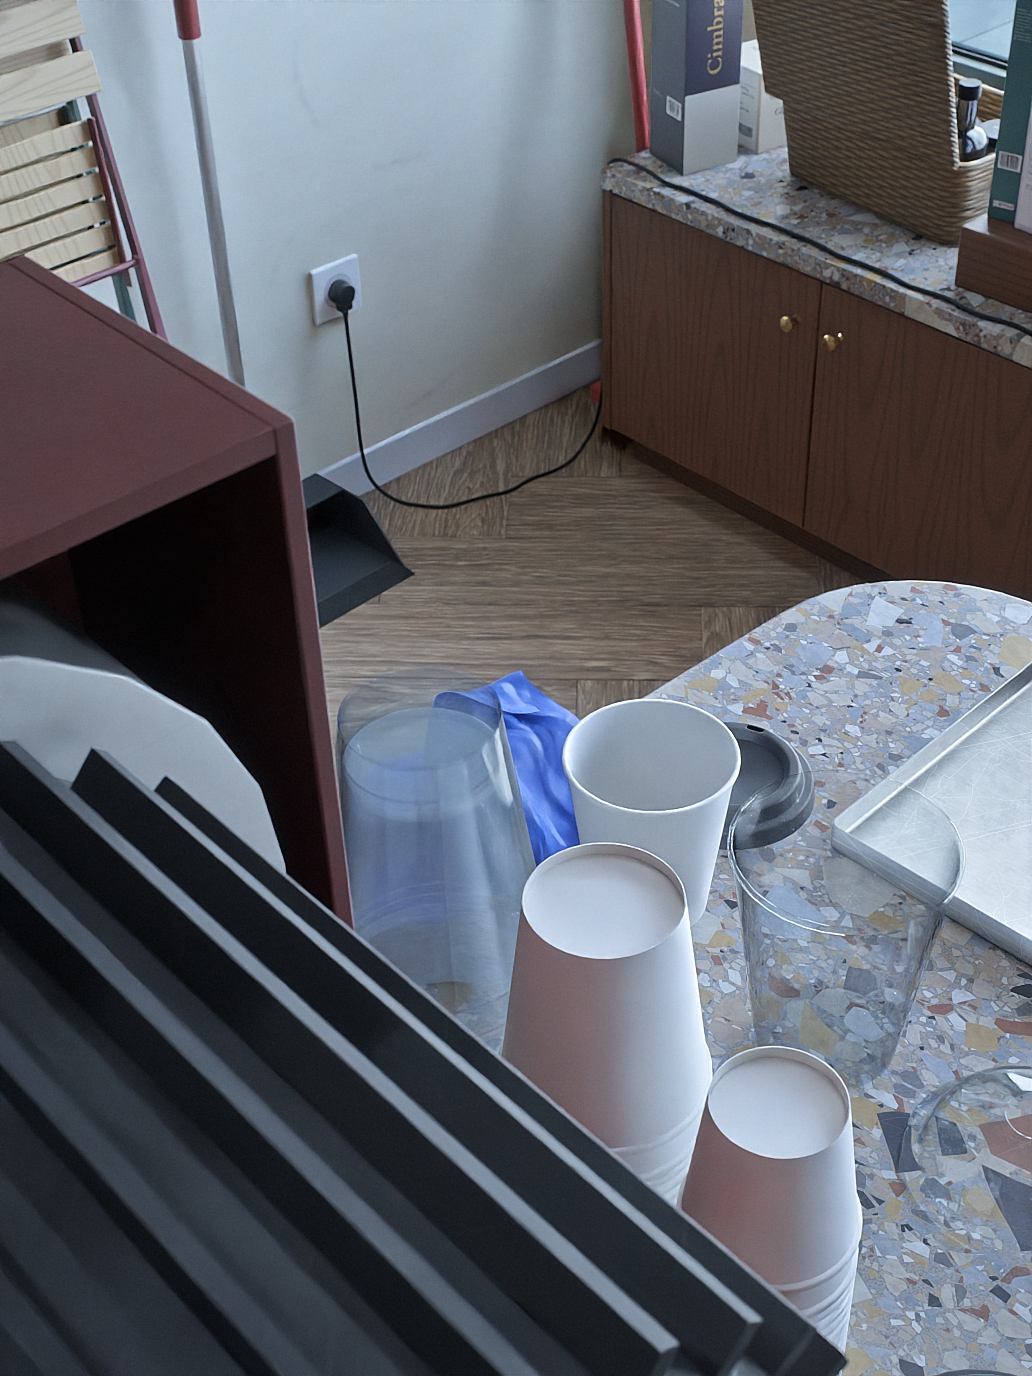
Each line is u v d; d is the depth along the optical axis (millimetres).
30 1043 308
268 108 2516
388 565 2790
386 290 2806
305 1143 297
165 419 396
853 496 2583
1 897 329
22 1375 265
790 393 2587
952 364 2346
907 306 2356
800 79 2478
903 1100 809
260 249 2614
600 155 2981
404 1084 322
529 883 658
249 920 350
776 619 1079
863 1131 797
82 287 2448
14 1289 262
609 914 650
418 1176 291
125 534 474
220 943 323
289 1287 272
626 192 2654
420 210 2779
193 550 448
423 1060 321
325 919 368
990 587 2464
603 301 2802
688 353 2710
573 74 2862
